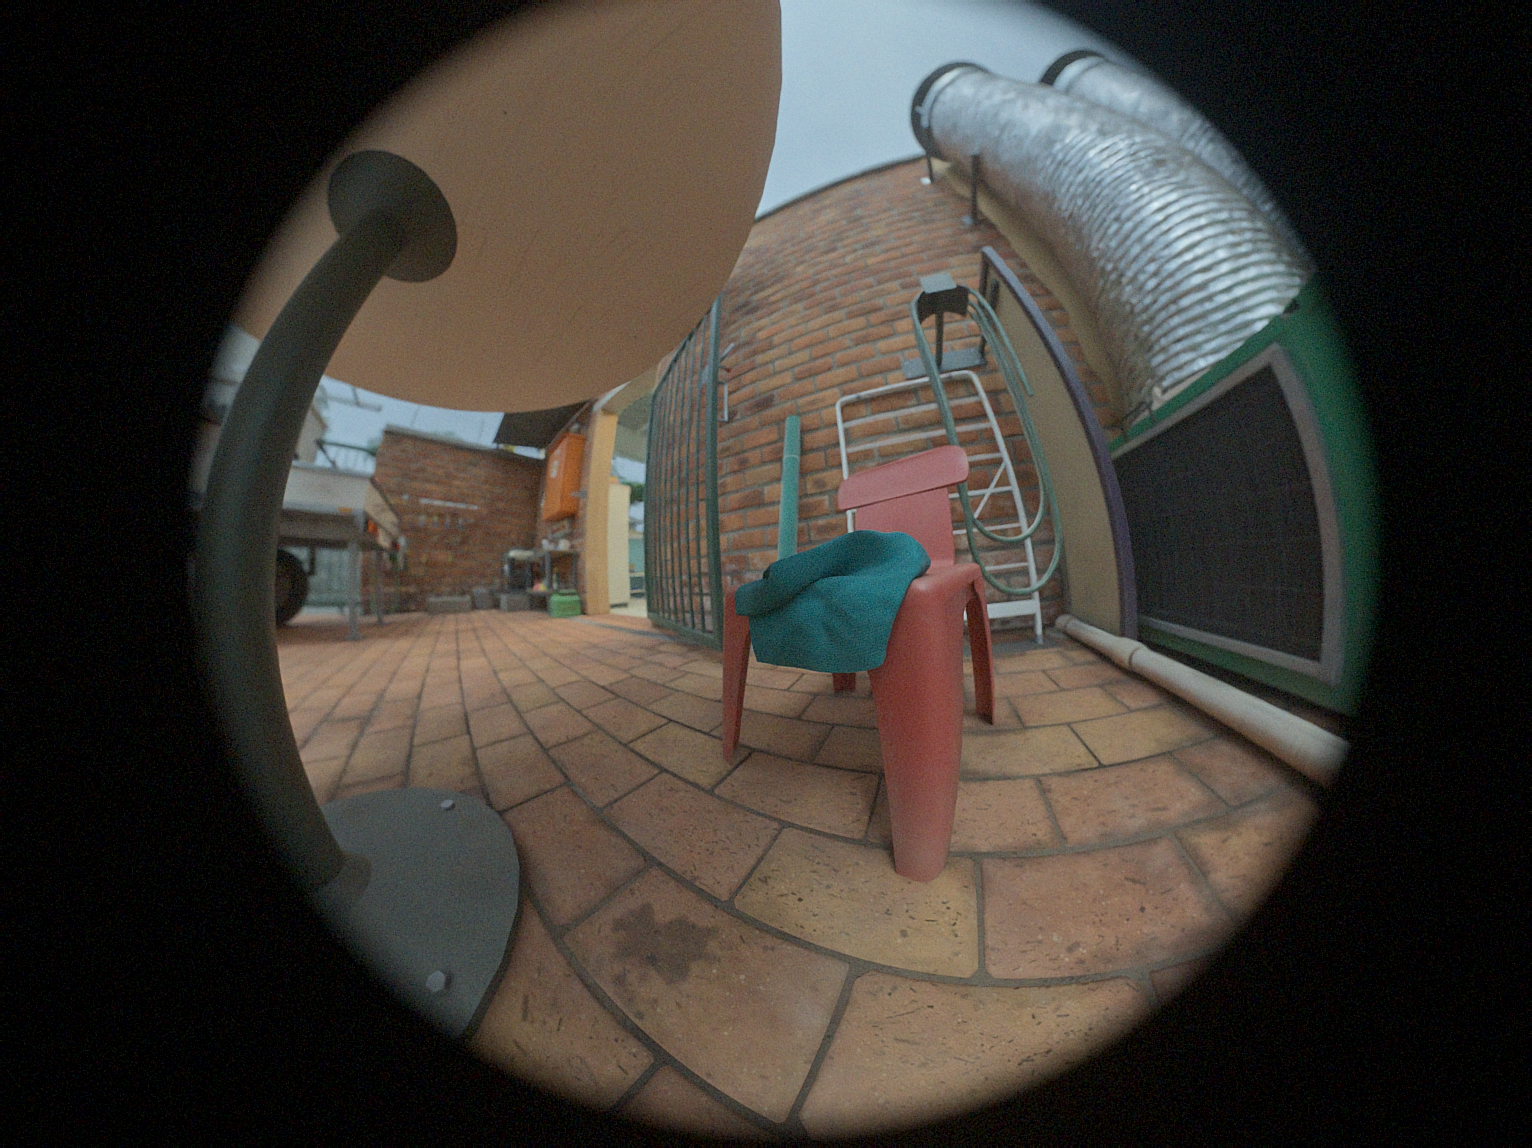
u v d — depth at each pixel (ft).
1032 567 2.117
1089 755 0.598
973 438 2.844
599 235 0.550
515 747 0.931
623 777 0.932
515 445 8.848
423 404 0.888
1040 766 0.684
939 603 0.597
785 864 0.548
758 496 4.212
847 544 0.868
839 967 0.210
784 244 4.454
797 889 0.452
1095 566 1.597
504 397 1.209
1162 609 0.983
